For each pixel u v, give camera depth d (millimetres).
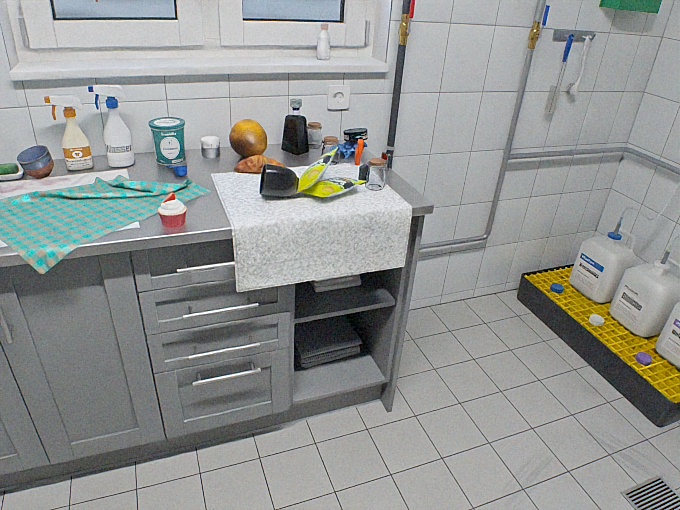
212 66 1524
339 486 1598
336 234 1309
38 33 1422
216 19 1601
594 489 1633
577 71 2078
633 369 1948
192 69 1507
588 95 2168
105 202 1269
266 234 1233
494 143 2115
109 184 1352
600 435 1837
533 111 2102
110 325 1267
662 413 1843
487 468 1689
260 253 1255
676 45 2094
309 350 1798
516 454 1746
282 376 1576
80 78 1432
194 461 1641
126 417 1443
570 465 1714
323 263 1342
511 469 1690
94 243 1096
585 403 1977
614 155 2426
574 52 2022
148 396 1422
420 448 1747
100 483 1542
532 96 2060
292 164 1590
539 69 2003
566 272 2582
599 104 2218
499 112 2041
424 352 2191
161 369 1389
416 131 1945
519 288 2556
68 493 1502
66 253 1069
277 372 1559
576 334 2220
